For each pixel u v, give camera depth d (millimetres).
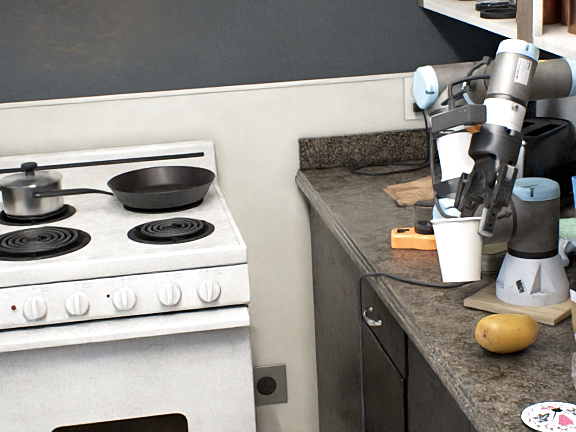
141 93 3009
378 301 2389
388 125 3148
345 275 2759
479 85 1825
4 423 2510
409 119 3148
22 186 2733
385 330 2350
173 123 3047
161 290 2470
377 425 2511
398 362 2265
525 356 1872
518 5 2352
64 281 2464
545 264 2039
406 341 2206
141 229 2623
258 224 3160
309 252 3206
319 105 3101
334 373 3025
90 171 2975
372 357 2497
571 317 2022
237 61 3032
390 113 3140
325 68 3077
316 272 3154
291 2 3015
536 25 2286
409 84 3122
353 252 2481
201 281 2492
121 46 2972
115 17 2950
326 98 3099
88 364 2506
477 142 1737
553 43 2194
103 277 2477
